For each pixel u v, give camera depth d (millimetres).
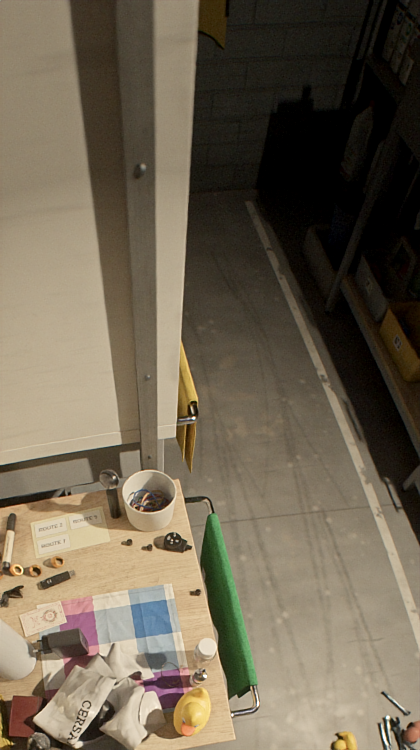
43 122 299
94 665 640
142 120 299
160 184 355
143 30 251
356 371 1839
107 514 762
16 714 631
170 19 255
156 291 446
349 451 1730
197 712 593
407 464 1718
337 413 1778
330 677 1509
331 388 1813
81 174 338
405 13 1425
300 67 1699
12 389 563
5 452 685
